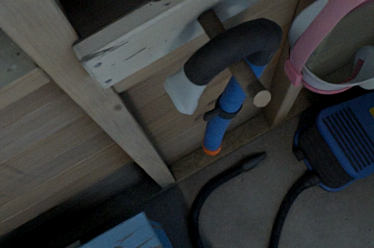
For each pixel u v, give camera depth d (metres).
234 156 1.639
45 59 0.476
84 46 0.470
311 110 1.635
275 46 0.494
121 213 1.608
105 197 1.562
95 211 1.618
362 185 1.577
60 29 0.442
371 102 1.550
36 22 0.414
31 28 0.418
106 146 1.066
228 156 1.642
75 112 0.806
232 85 0.597
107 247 1.144
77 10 0.543
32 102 0.692
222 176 1.613
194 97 0.504
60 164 1.015
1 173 0.887
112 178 1.372
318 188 1.591
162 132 1.199
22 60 0.492
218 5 0.505
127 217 1.647
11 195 1.036
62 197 1.278
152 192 1.606
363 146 1.472
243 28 0.468
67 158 1.003
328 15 0.534
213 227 1.609
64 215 1.492
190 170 1.604
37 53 0.459
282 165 1.616
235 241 1.594
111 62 0.498
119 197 1.616
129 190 1.616
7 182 0.948
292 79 0.643
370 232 1.551
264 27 0.473
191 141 1.460
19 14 0.392
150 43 0.504
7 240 1.405
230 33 0.467
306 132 1.549
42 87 0.666
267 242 1.582
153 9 0.469
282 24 0.931
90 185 1.315
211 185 1.612
